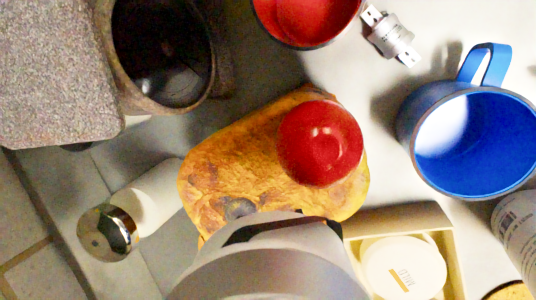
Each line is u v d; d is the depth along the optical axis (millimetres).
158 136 369
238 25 310
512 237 263
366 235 292
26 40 160
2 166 321
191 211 265
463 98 281
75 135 171
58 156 359
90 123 166
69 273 352
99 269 366
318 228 131
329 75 304
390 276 300
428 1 269
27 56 163
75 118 167
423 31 276
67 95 164
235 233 99
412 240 293
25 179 325
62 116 169
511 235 265
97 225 250
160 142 371
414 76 288
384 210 325
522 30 260
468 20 266
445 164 289
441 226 274
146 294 417
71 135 171
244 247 91
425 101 239
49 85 165
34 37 158
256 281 75
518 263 250
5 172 322
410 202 323
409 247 291
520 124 230
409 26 277
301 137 175
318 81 308
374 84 297
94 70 156
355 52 293
